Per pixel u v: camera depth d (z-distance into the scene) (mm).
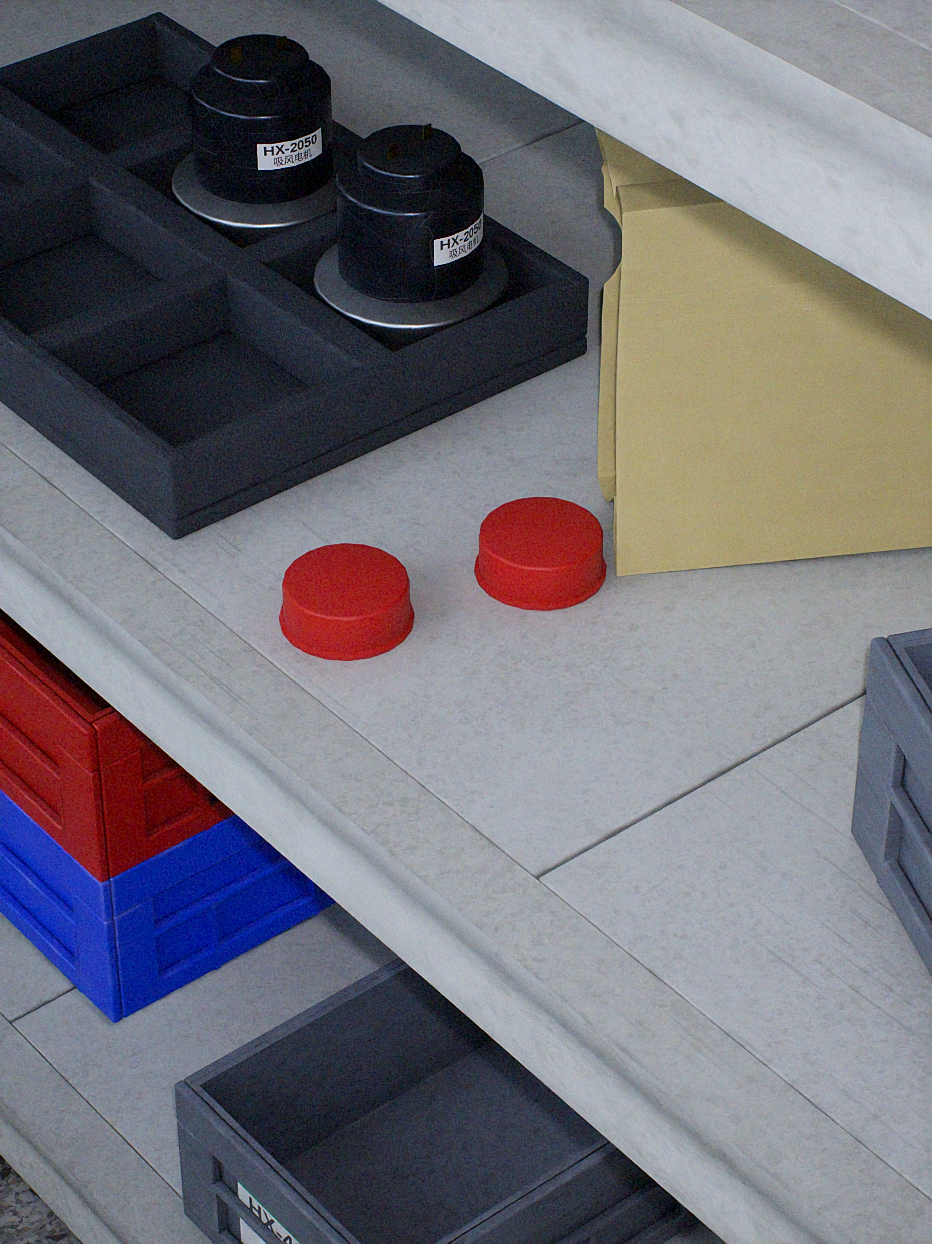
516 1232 1717
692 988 1321
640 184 1466
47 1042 1975
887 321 1490
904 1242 1211
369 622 1489
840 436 1523
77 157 1784
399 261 1641
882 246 963
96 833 1727
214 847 1799
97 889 1756
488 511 1596
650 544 1544
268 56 1725
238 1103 1814
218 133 1720
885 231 964
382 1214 1843
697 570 1557
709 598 1538
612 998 1316
